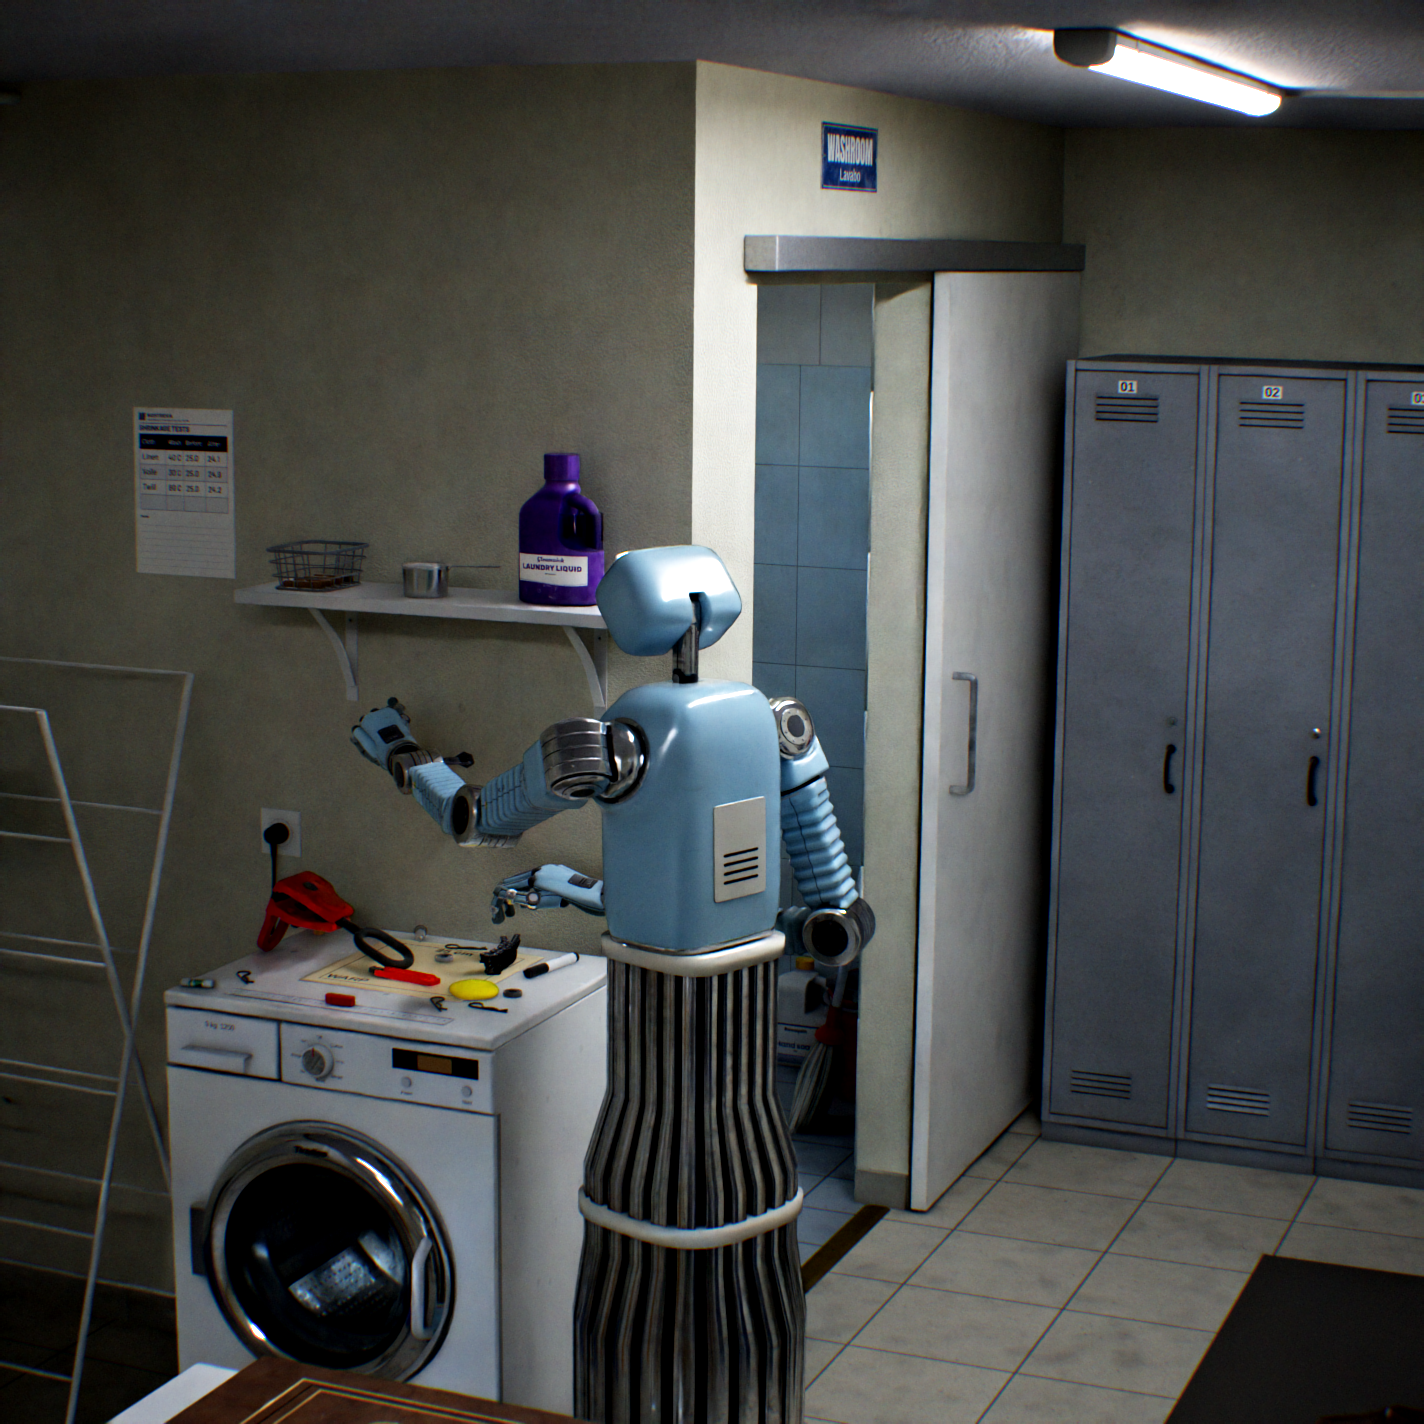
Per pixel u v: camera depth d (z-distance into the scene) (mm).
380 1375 4141
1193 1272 5333
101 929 4438
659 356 4286
